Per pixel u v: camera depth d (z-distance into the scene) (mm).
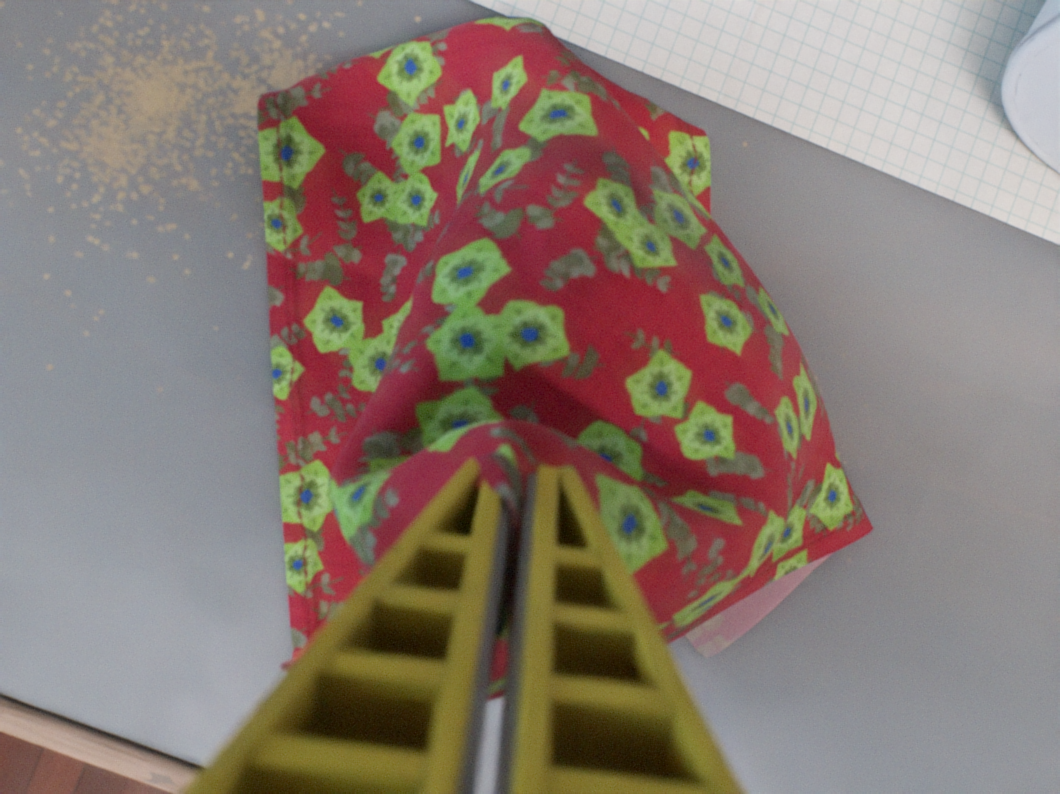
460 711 62
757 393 162
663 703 65
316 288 206
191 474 204
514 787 56
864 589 214
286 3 209
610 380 151
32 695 200
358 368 206
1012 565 217
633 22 214
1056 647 217
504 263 149
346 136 203
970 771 214
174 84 206
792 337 183
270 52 209
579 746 66
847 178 217
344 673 64
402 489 122
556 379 147
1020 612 216
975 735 214
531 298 145
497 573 79
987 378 218
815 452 190
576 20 213
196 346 205
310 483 204
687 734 62
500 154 169
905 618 214
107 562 202
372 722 66
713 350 160
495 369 144
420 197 203
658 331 154
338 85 200
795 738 211
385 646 75
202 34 208
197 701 202
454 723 61
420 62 197
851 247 217
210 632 203
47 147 204
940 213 218
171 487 203
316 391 205
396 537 121
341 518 133
